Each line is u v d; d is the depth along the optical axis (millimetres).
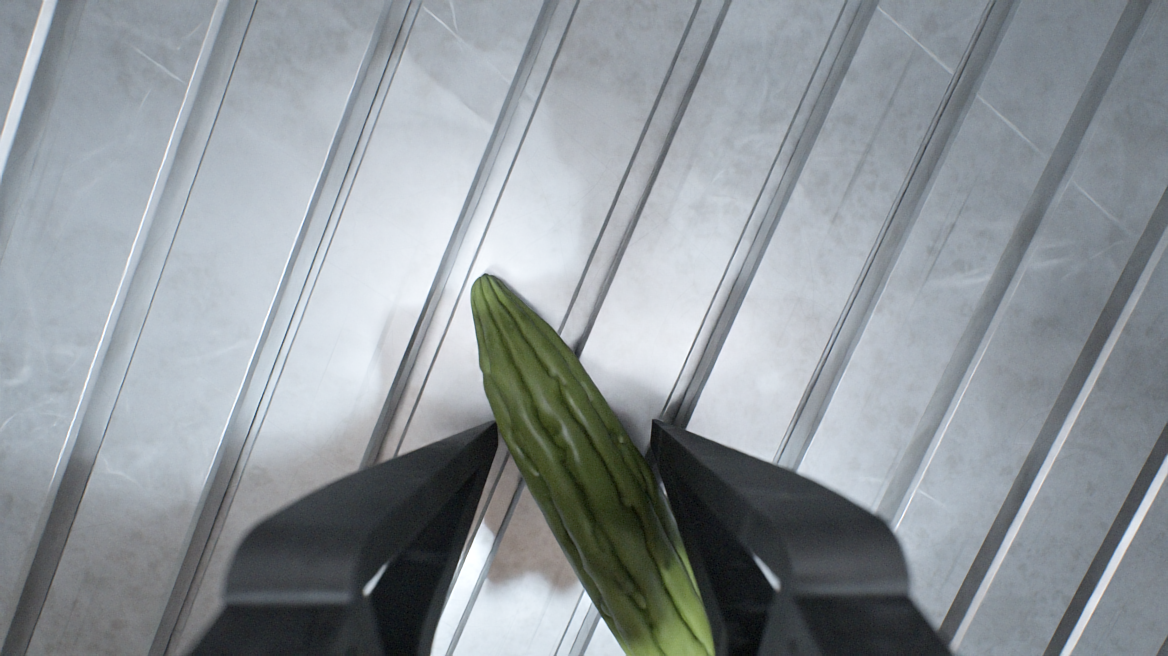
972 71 154
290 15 136
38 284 139
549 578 158
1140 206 157
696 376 162
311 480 150
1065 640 175
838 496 79
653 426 140
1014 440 163
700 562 103
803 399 169
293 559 64
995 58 149
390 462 97
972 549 166
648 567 119
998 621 170
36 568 151
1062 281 158
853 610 64
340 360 146
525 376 121
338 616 62
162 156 137
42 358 141
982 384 160
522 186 144
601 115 143
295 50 137
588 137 144
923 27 146
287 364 146
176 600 157
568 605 159
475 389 150
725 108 145
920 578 166
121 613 151
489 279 135
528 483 124
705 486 98
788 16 144
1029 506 166
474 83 140
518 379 122
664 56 143
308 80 138
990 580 168
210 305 142
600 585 121
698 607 126
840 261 153
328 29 136
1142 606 173
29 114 137
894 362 157
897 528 164
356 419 149
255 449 148
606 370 152
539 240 146
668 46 143
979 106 150
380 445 160
